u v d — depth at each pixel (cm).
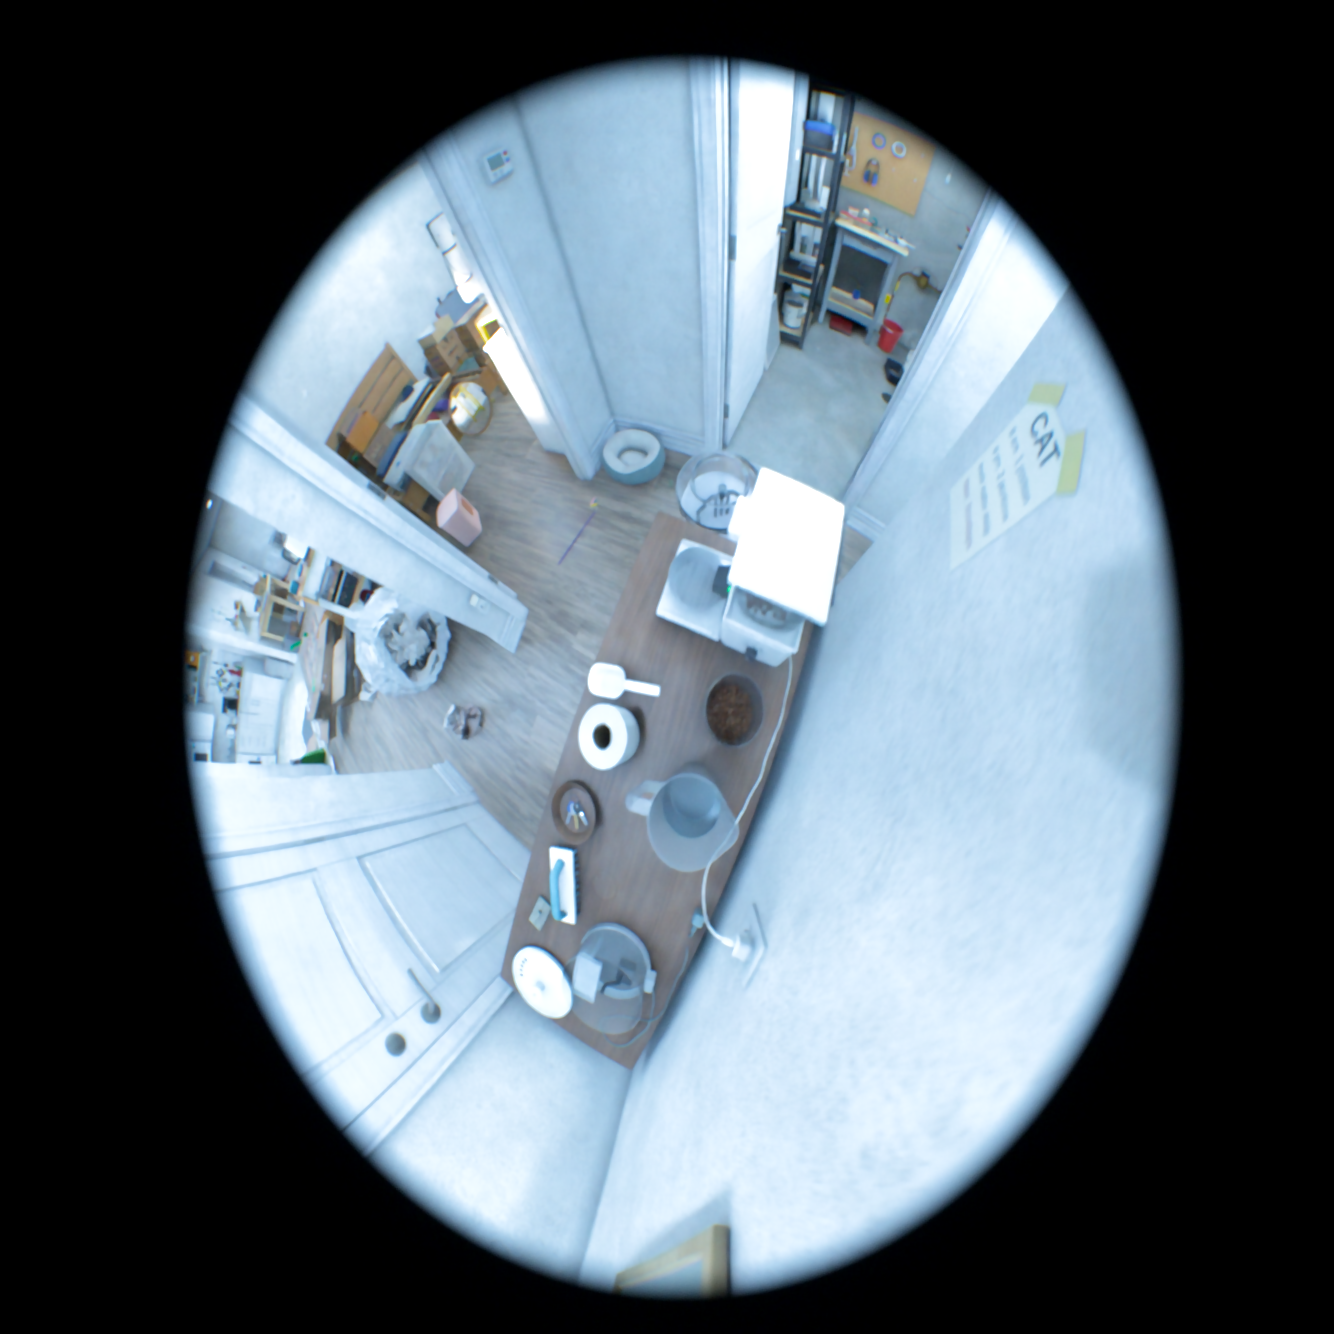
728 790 57.1
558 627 152.9
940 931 10.5
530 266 58.8
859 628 40.4
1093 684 5.1
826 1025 14.9
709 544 64.9
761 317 114.6
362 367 120.5
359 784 79.1
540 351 86.9
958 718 15.6
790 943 26.6
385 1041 23.3
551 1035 55.9
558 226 53.6
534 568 160.5
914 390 65.4
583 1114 38.1
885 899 16.6
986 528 15.0
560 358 99.6
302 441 23.8
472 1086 29.9
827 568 33.5
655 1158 19.7
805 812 38.5
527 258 55.5
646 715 60.8
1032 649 9.6
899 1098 6.3
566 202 44.5
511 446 182.1
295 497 27.6
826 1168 6.1
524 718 147.6
